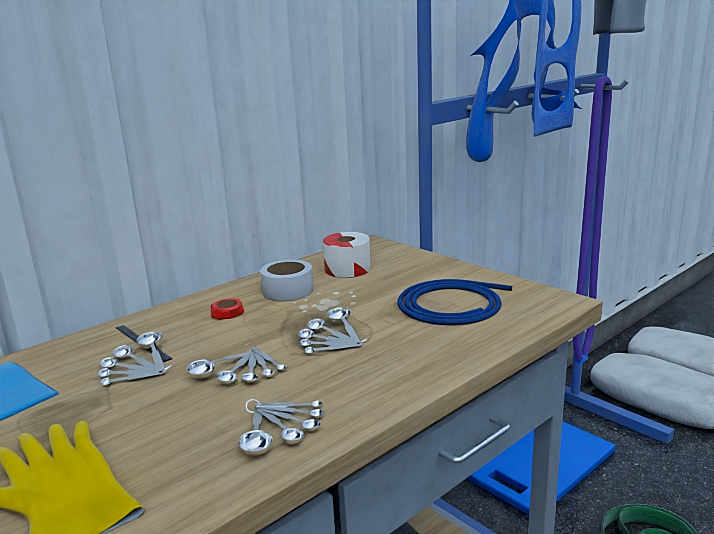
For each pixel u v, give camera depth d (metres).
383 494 0.967
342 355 1.079
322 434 0.878
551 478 1.354
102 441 0.886
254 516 0.761
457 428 1.057
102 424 0.924
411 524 1.614
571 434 2.234
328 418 0.912
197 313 1.261
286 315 1.234
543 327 1.139
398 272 1.411
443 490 1.073
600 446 2.167
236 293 1.344
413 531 1.546
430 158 1.590
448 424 1.037
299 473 0.805
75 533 0.721
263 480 0.796
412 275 1.391
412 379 0.998
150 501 0.770
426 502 1.048
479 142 1.605
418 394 0.958
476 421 1.090
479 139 1.602
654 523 1.867
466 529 1.615
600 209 2.052
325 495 0.891
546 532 1.401
